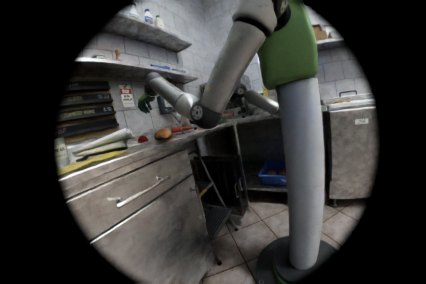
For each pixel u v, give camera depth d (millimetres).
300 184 522
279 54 401
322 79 1428
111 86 817
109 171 372
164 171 559
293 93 462
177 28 1367
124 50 889
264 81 473
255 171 1778
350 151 922
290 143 517
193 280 621
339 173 990
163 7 1199
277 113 736
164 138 677
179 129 1090
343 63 1279
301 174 511
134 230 427
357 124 863
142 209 463
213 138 1810
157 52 1140
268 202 1438
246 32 302
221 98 377
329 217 1034
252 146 2018
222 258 919
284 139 546
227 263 873
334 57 1309
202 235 722
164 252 511
